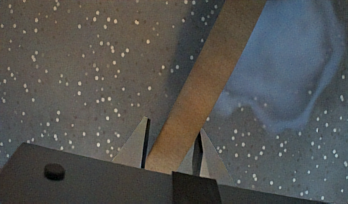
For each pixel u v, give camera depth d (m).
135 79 0.293
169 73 0.292
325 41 0.289
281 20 0.287
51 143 0.298
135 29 0.289
